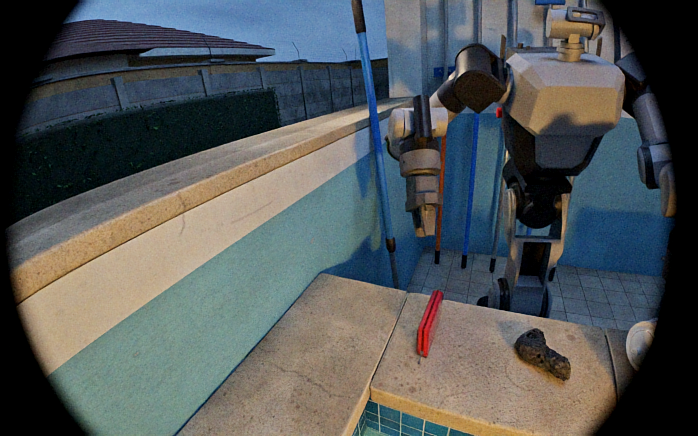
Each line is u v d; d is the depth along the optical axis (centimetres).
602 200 176.7
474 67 64.6
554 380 47.8
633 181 162.8
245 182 57.6
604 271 191.3
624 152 159.6
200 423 47.8
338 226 96.8
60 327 30.5
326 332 66.0
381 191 119.5
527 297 90.2
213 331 53.7
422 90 186.1
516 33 153.5
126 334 38.7
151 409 42.3
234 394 53.2
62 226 35.3
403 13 169.5
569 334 56.3
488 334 60.1
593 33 53.0
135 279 39.6
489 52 70.9
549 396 45.3
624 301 161.8
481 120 193.3
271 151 64.1
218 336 54.9
